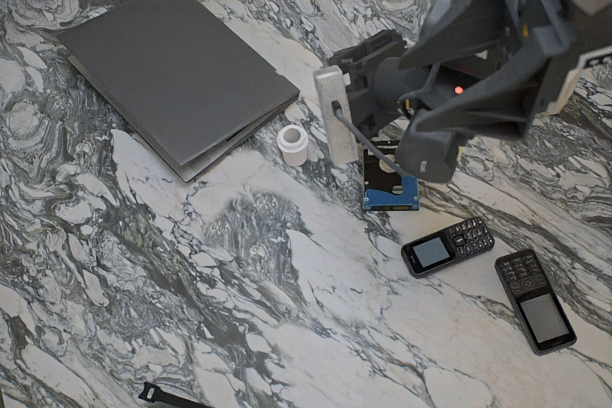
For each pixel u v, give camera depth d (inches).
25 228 35.94
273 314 33.11
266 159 36.90
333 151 26.87
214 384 31.80
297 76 39.18
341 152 26.93
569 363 31.27
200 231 35.27
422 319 32.57
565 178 35.36
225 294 33.69
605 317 32.09
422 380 31.33
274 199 35.82
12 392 32.20
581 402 30.50
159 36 39.06
